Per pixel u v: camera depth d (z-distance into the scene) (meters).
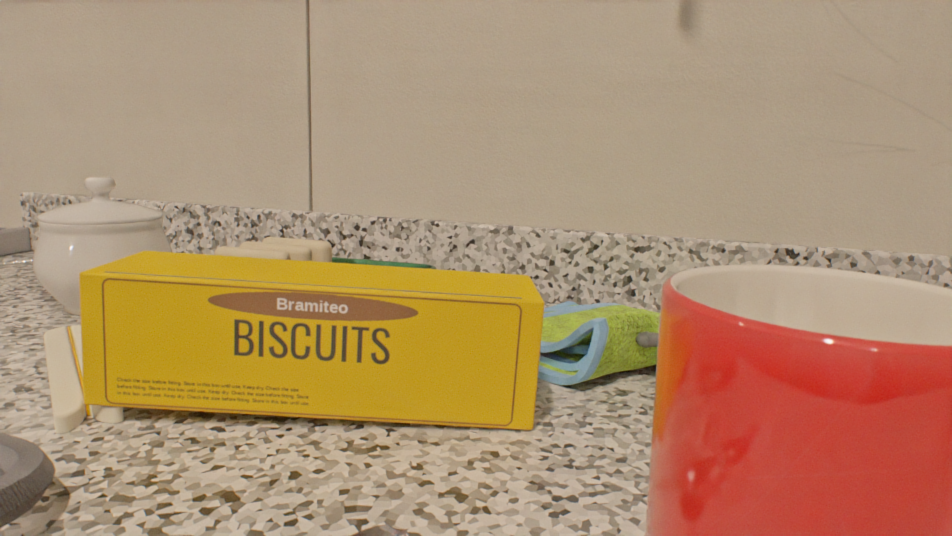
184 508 0.236
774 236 0.497
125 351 0.293
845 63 0.463
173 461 0.269
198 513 0.233
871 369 0.124
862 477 0.129
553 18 0.514
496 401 0.301
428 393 0.300
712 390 0.145
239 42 0.595
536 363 0.298
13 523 0.224
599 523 0.234
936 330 0.175
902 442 0.126
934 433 0.125
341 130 0.583
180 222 0.632
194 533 0.222
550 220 0.543
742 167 0.494
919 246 0.470
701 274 0.191
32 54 0.664
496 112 0.540
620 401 0.344
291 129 0.596
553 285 0.537
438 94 0.551
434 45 0.545
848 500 0.130
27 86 0.673
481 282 0.325
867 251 0.469
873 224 0.476
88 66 0.647
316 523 0.229
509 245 0.542
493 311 0.293
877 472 0.128
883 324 0.187
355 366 0.297
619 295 0.523
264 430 0.299
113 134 0.653
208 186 0.632
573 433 0.305
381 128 0.571
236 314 0.291
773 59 0.476
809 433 0.131
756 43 0.477
